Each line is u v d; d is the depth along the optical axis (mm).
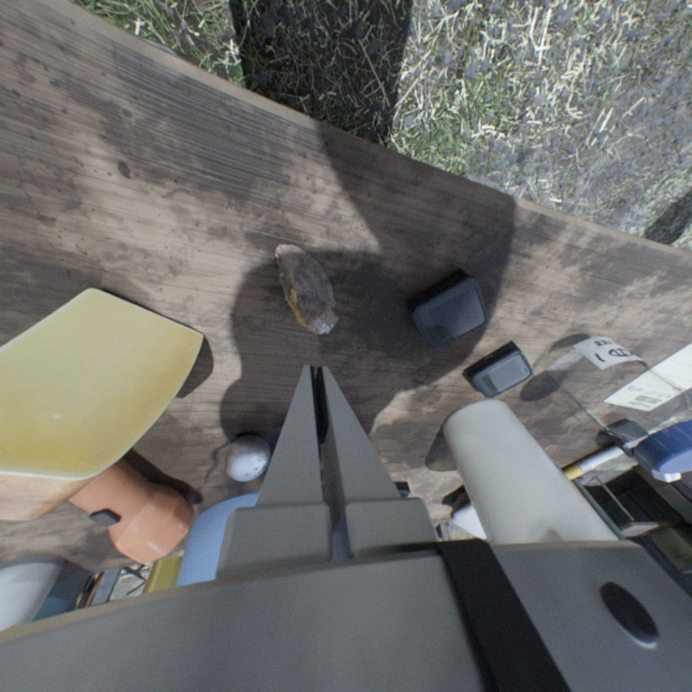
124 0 671
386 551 63
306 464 79
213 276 192
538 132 969
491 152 972
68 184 151
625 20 856
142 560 305
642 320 308
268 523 61
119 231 166
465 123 910
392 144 904
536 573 53
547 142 992
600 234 230
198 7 687
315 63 765
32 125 138
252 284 200
